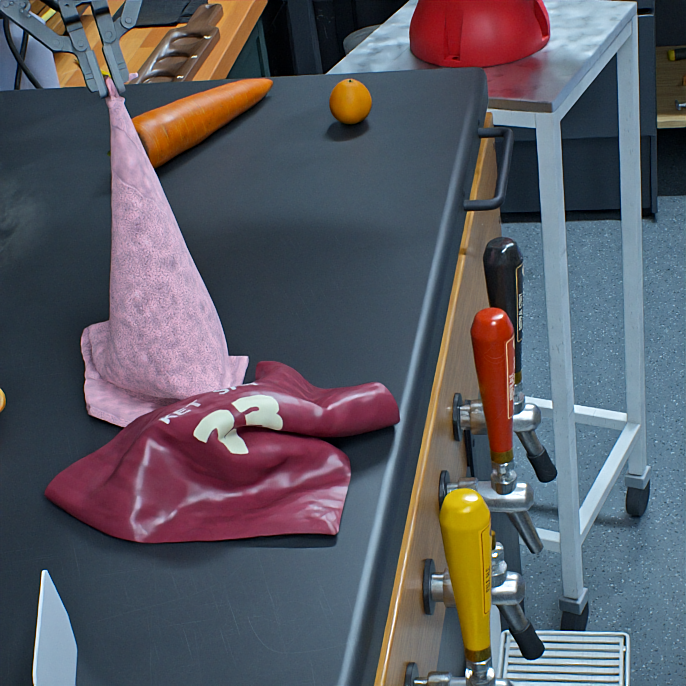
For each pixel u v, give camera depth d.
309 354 1.378
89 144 1.828
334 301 1.451
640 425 2.640
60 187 1.736
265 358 1.381
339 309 1.438
